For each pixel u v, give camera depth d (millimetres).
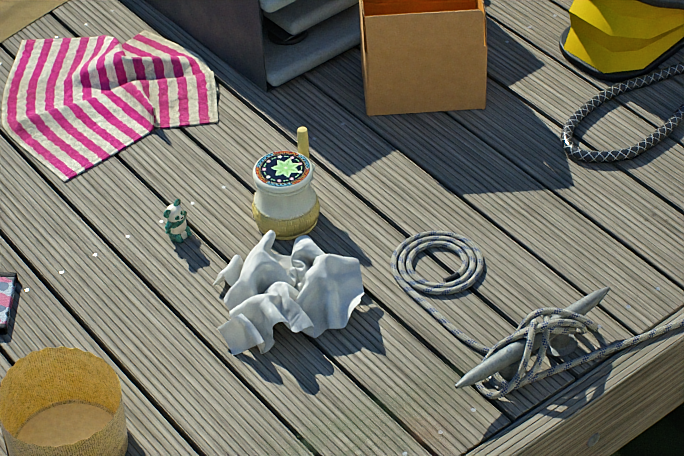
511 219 2459
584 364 2225
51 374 2178
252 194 2530
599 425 2225
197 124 2666
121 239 2463
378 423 2163
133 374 2249
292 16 2692
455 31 2553
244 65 2739
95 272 2409
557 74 2730
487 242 2422
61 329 2321
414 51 2573
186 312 2338
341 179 2549
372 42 2559
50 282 2397
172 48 2829
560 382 2202
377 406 2186
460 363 2238
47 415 2195
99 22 2908
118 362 2277
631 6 2631
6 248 2458
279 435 2154
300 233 2439
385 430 2153
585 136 2601
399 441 2137
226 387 2223
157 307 2348
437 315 2298
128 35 2872
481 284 2354
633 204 2472
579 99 2675
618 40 2663
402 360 2249
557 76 2726
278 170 2404
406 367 2238
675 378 2307
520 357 2179
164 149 2623
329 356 2271
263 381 2229
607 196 2489
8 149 2642
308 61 2724
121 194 2543
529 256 2395
